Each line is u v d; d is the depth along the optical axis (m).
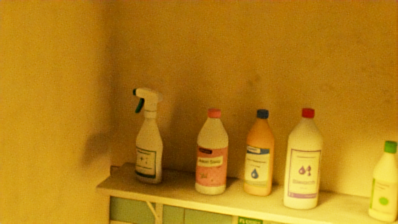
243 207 1.898
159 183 2.043
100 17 2.019
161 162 2.178
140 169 2.037
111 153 2.218
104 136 2.150
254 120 2.063
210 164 1.947
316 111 2.005
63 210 1.924
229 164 2.117
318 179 1.897
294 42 1.977
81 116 1.969
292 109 2.024
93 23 1.976
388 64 1.920
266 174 1.965
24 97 1.644
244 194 1.991
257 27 1.996
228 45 2.032
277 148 2.063
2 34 1.520
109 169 2.222
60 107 1.834
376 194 1.849
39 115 1.726
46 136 1.775
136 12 2.087
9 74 1.567
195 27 2.047
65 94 1.854
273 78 2.018
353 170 2.015
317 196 1.916
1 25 1.512
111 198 2.247
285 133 2.046
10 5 1.538
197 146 1.969
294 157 1.870
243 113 2.067
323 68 1.971
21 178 1.674
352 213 1.894
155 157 2.012
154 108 2.001
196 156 2.141
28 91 1.659
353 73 1.952
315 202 1.910
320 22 1.944
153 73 2.117
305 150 1.857
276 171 2.081
